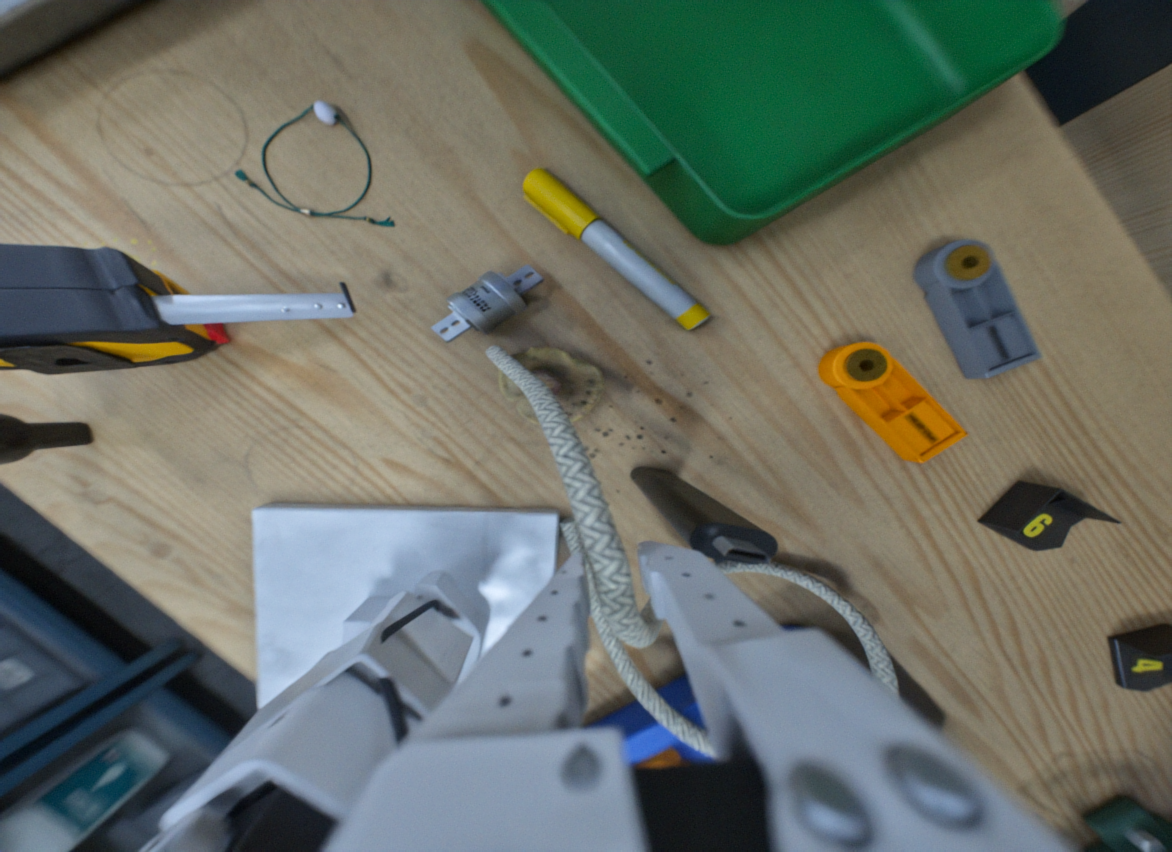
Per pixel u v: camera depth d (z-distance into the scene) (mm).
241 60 171
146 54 169
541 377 159
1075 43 182
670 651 218
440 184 181
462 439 197
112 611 1097
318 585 190
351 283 185
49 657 929
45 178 172
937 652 228
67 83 168
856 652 225
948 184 194
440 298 188
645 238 189
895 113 185
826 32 179
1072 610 229
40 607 945
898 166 192
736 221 157
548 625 69
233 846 72
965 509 217
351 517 187
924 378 206
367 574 191
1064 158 196
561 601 77
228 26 169
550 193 170
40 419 185
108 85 169
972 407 210
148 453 189
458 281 187
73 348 132
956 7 166
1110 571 227
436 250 185
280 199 178
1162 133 183
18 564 1067
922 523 217
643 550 99
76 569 1077
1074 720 239
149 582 197
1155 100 178
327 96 174
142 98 170
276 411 190
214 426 189
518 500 202
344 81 174
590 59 143
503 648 64
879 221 195
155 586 198
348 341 188
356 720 100
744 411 203
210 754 998
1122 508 222
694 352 198
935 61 181
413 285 186
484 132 180
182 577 198
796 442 207
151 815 950
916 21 176
